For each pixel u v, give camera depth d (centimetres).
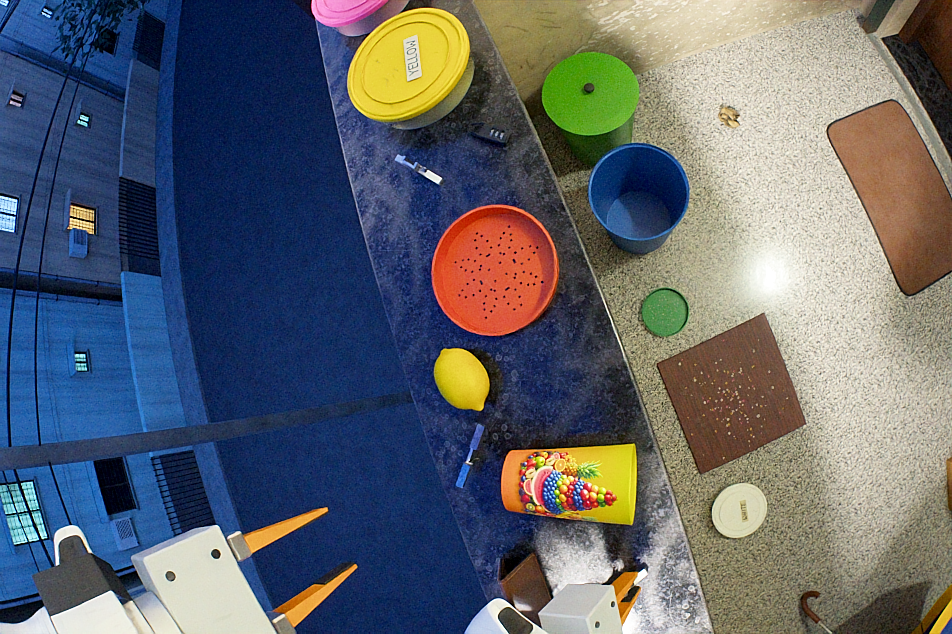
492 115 53.6
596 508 40.0
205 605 19.0
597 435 47.6
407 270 55.1
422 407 53.4
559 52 116.9
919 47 107.1
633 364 133.3
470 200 53.5
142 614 16.1
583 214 140.6
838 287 116.9
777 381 119.7
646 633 43.9
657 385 130.9
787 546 114.7
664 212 133.4
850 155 116.4
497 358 51.3
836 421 114.1
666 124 135.0
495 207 50.3
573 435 48.3
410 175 56.1
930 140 107.0
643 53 127.1
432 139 55.6
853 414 112.6
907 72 109.4
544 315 50.2
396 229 56.0
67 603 12.8
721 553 120.6
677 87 134.5
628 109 108.6
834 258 117.7
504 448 50.3
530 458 44.3
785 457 118.0
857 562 106.4
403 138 56.9
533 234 51.0
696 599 42.8
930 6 84.6
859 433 111.4
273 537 26.0
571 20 104.6
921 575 97.0
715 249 128.7
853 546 107.6
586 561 46.7
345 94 60.4
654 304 132.8
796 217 121.9
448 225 54.1
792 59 123.5
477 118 54.2
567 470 41.8
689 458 126.4
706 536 122.6
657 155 109.5
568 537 47.5
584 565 46.7
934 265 105.8
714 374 125.3
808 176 121.2
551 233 50.6
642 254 134.8
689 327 129.5
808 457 115.8
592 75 111.6
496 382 51.1
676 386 128.2
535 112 144.7
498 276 51.8
